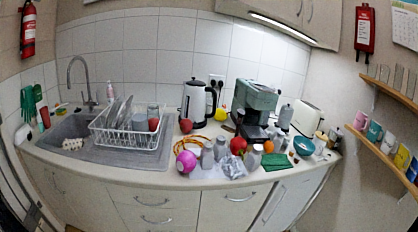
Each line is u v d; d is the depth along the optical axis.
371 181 0.368
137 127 0.546
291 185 0.624
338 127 0.660
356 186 0.478
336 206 0.601
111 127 0.628
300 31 0.684
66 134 0.622
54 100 0.690
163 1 0.707
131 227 0.586
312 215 0.805
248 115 0.776
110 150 0.513
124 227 0.585
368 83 0.429
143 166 0.475
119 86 0.859
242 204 0.599
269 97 0.623
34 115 0.424
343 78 0.653
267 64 0.960
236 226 0.699
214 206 0.567
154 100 0.943
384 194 0.241
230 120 0.921
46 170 0.371
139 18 0.716
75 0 0.525
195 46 0.848
